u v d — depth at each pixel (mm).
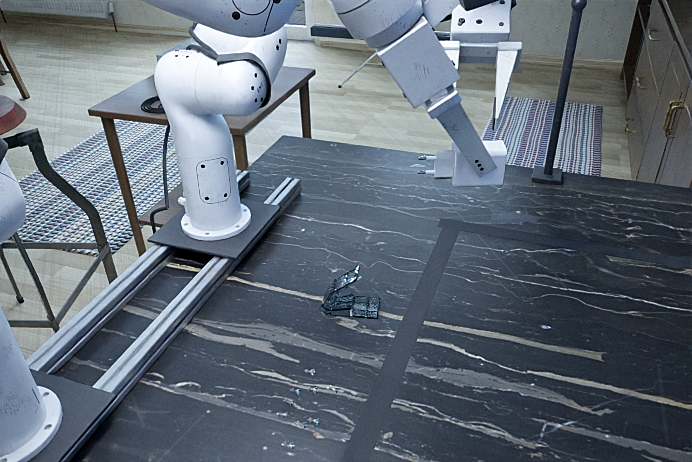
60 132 3433
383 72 4216
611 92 3778
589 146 3111
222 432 739
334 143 1452
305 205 1203
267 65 925
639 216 1139
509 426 737
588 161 2966
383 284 980
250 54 889
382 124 3429
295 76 1965
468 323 896
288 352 853
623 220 1129
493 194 1223
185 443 726
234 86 874
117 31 5341
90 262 2336
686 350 839
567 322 893
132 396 791
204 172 980
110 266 2035
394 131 3341
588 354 837
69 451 683
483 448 711
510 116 3476
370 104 3699
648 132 2396
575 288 961
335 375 814
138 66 4458
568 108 3559
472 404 767
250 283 991
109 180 2909
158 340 841
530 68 4215
